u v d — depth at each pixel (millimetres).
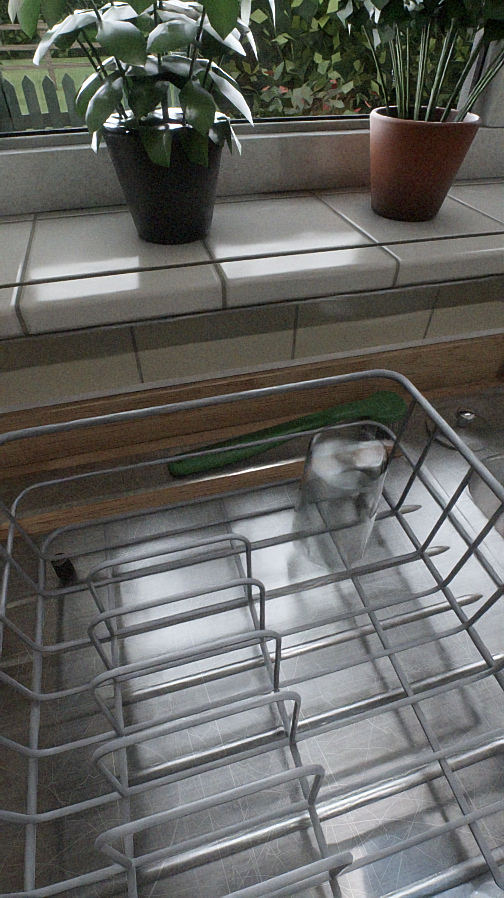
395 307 434
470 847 235
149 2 239
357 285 369
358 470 400
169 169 335
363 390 486
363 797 249
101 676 206
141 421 433
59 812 226
